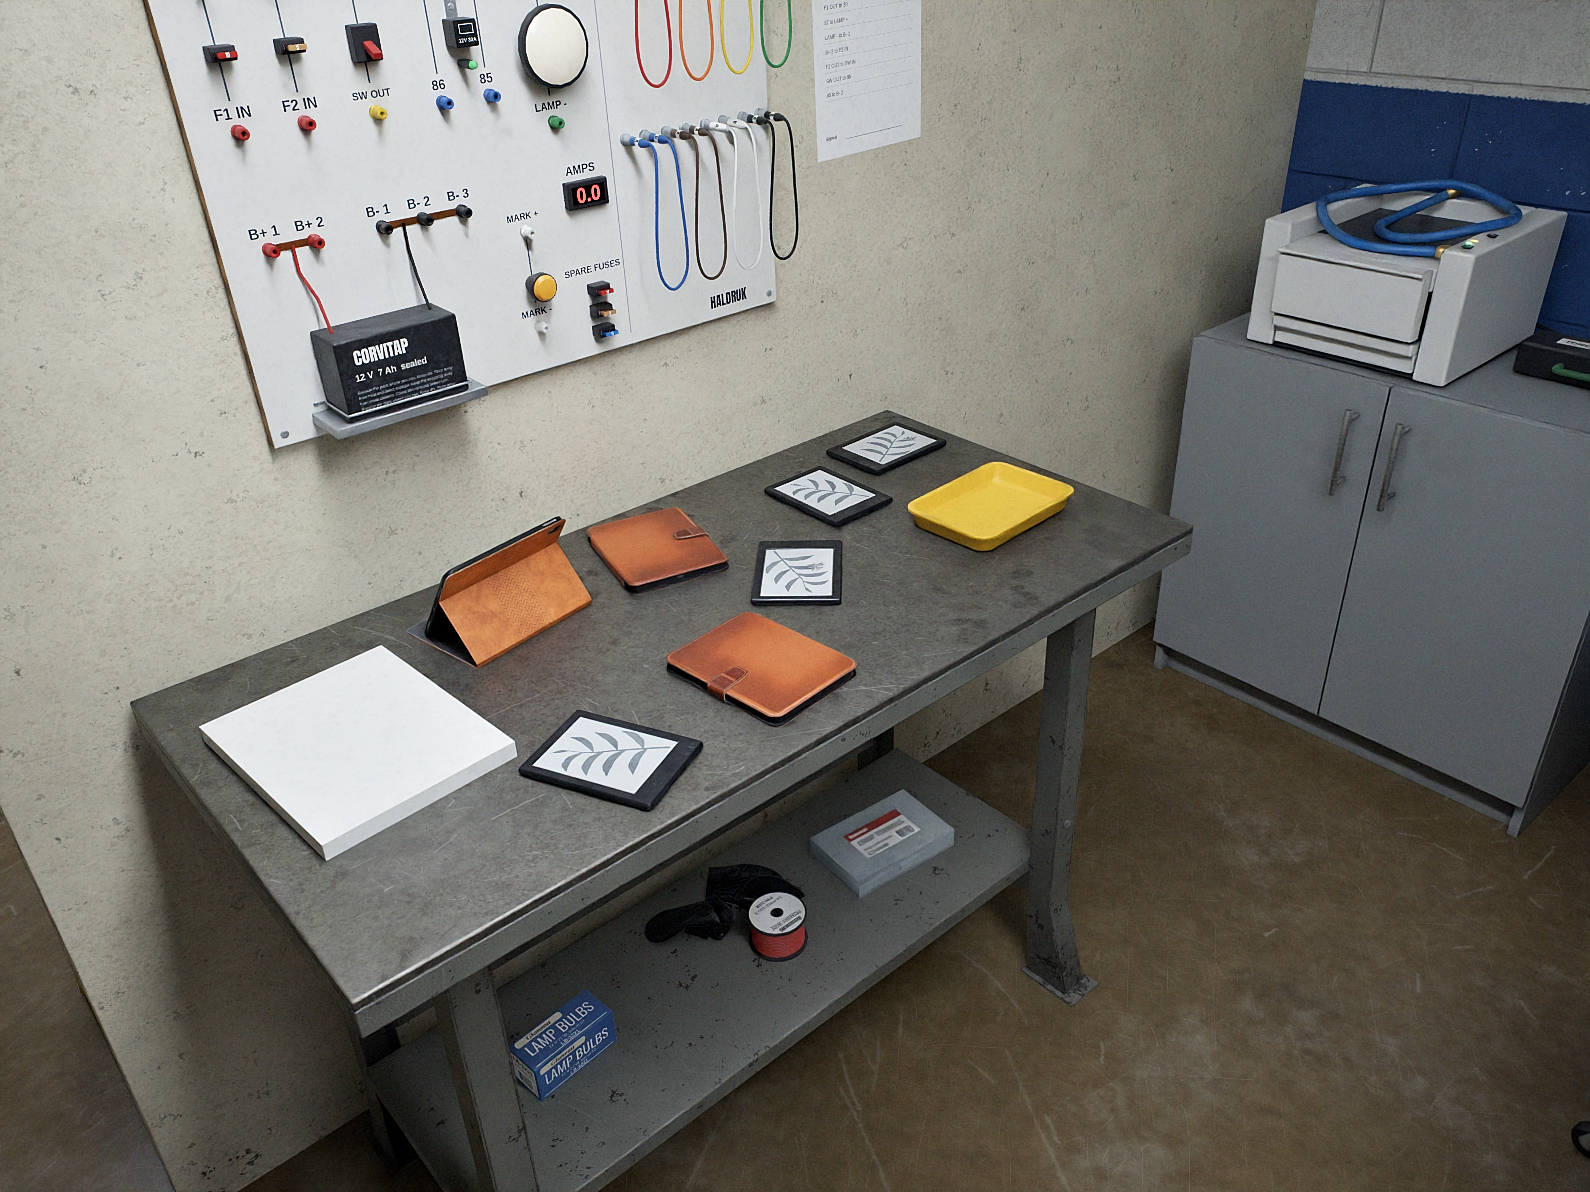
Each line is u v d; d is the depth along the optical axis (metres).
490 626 1.490
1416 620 2.343
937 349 2.174
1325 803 2.475
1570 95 2.280
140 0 1.221
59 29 1.188
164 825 1.549
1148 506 2.855
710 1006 1.787
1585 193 2.316
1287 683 2.612
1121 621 2.971
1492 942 2.158
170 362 1.356
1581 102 2.271
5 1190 1.858
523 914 1.141
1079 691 1.833
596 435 1.760
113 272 1.289
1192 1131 1.862
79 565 1.371
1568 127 2.299
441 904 1.141
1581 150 2.297
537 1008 1.796
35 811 1.439
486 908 1.134
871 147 1.902
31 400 1.283
